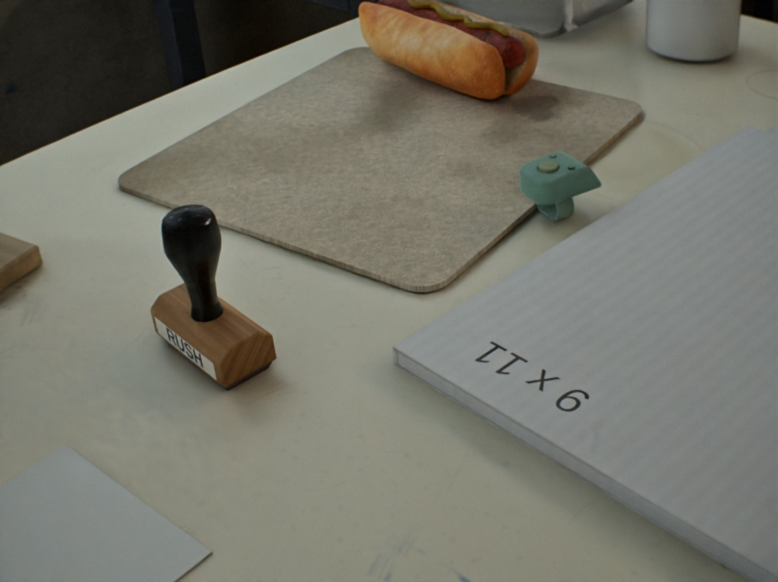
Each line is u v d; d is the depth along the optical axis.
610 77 0.723
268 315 0.511
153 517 0.398
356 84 0.737
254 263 0.553
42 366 0.491
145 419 0.451
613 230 0.530
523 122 0.661
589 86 0.712
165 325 0.481
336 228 0.568
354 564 0.372
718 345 0.443
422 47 0.696
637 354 0.443
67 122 1.571
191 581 0.371
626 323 0.462
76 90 1.562
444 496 0.397
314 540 0.384
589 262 0.507
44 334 0.513
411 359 0.456
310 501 0.401
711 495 0.369
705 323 0.457
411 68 0.713
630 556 0.363
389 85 0.730
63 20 1.501
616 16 0.830
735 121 0.650
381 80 0.739
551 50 0.775
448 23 0.705
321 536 0.385
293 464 0.420
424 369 0.451
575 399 0.422
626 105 0.671
